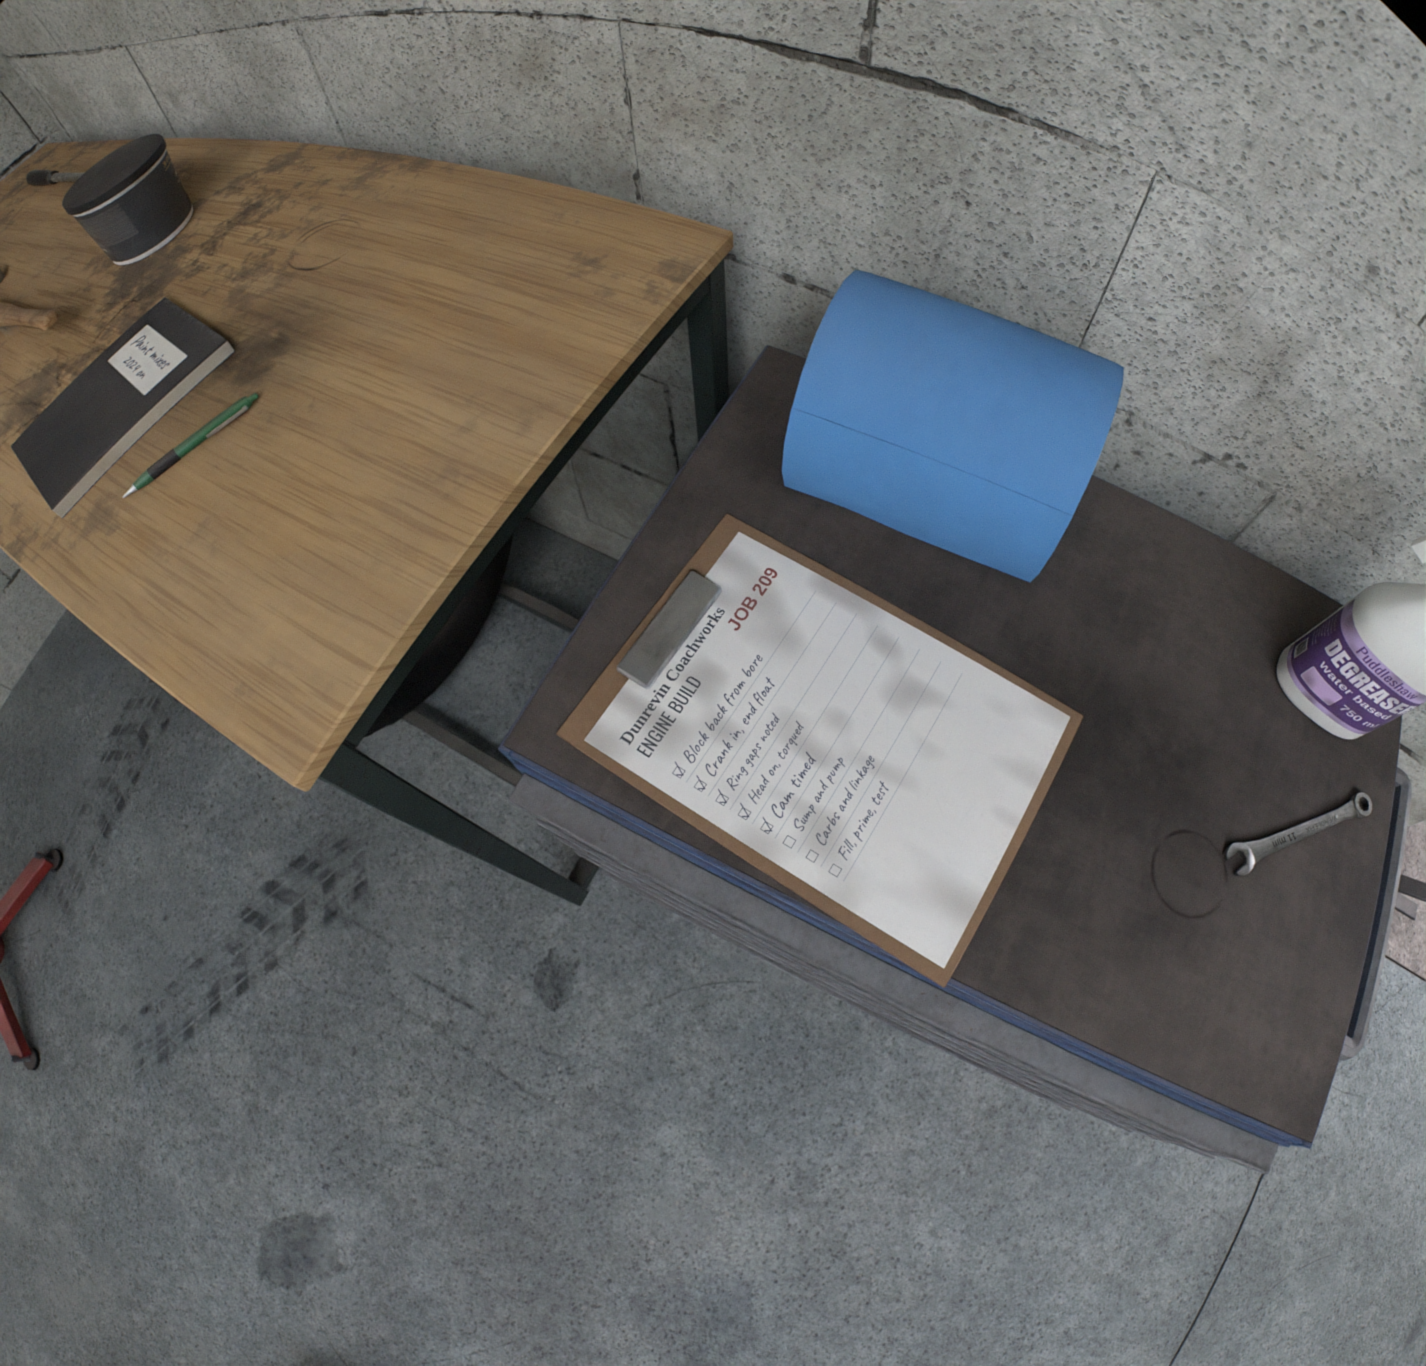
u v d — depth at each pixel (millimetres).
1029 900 486
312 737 437
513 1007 1182
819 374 463
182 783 1330
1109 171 428
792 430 491
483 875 1260
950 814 504
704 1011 1175
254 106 732
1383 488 497
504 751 536
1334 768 510
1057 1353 955
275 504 502
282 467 514
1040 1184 1059
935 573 575
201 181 695
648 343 565
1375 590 428
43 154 842
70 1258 994
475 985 1195
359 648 458
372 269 594
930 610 564
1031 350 441
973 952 475
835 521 594
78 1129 1090
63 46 687
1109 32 335
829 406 471
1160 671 542
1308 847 489
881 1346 980
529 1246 1048
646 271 574
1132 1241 1014
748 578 573
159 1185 1063
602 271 576
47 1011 1168
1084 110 398
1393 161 281
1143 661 545
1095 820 503
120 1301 973
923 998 479
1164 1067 442
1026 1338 970
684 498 605
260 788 1323
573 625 1357
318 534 490
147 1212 1043
